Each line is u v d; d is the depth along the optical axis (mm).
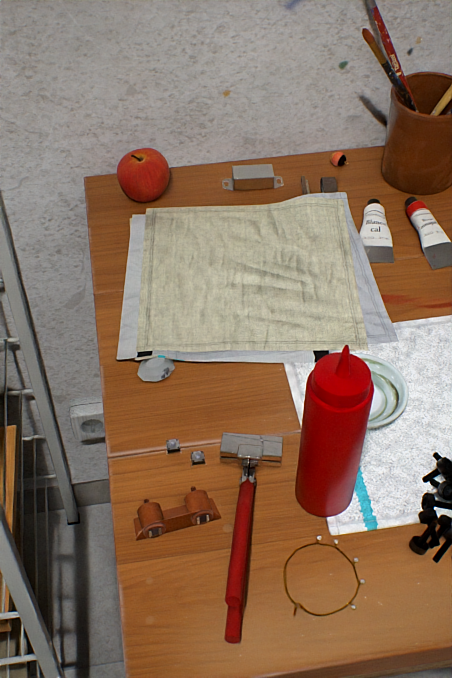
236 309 993
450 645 735
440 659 753
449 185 1138
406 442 868
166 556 792
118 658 1542
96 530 1714
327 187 1121
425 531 780
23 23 1007
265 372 936
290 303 998
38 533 1711
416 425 882
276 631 743
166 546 798
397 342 957
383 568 781
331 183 1127
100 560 1670
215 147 1175
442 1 1070
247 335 959
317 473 761
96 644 1560
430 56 1124
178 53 1066
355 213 1112
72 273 1299
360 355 914
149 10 1020
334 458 739
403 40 1101
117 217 1112
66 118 1107
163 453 867
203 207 1117
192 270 1037
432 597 762
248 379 930
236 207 1116
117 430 887
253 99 1130
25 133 1113
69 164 1158
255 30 1059
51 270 1289
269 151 1194
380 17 1046
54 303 1338
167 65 1075
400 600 761
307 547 796
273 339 955
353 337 957
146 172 1082
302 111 1155
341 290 1012
